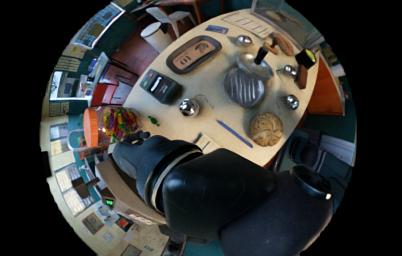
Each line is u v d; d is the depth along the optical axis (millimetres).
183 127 269
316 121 571
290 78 165
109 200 150
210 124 255
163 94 228
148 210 213
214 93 239
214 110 247
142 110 286
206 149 255
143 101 281
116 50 1142
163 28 537
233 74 217
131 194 216
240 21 151
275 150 229
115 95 1400
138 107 288
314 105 568
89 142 121
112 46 1002
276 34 111
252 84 212
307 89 159
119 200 164
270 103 213
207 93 243
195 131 265
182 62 232
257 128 195
